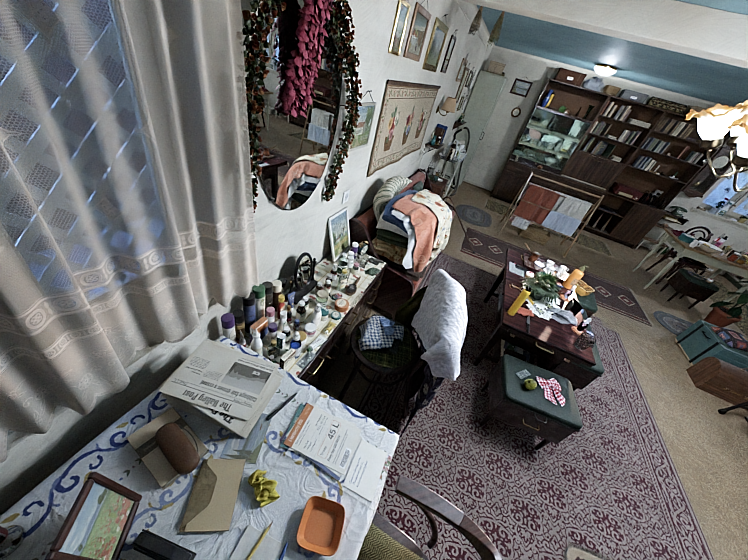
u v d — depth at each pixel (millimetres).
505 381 1782
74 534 564
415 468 1662
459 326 1371
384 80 1815
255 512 764
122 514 679
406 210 2063
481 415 2025
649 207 5157
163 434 801
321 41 1026
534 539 1524
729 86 3227
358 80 1426
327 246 2114
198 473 795
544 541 1528
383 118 2032
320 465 875
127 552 660
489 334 2708
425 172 3714
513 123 5726
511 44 4625
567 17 1801
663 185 5283
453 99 3275
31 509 678
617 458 2004
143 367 1026
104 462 774
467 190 6128
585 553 1522
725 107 1103
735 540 1759
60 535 534
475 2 2021
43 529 659
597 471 1897
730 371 2647
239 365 990
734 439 2390
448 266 3503
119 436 825
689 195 5118
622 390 2530
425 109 2935
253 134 962
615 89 4731
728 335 2875
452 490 1617
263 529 742
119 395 982
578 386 2188
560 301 2297
